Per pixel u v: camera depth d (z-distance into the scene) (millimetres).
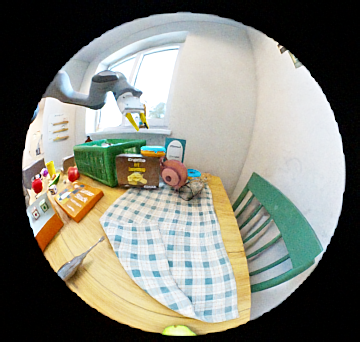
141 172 305
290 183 167
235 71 290
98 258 80
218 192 396
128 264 92
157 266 113
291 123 146
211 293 65
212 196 363
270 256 135
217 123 474
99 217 172
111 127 763
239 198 365
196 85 395
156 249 147
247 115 410
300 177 127
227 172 579
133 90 232
